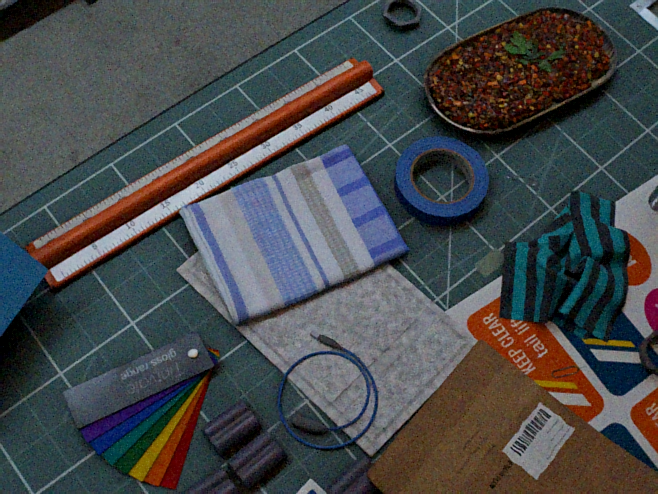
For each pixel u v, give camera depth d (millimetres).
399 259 1028
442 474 909
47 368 950
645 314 1008
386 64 1159
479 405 946
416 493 896
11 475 895
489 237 1047
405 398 948
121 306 987
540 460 921
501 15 1208
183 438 920
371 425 933
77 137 2145
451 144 1076
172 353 948
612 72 1141
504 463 919
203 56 2274
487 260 1032
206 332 978
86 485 894
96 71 2240
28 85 2213
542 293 984
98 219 1003
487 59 1136
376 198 1036
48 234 1014
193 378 939
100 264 1010
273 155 1077
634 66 1178
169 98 2208
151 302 991
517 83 1120
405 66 1159
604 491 904
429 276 1020
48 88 2210
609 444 928
